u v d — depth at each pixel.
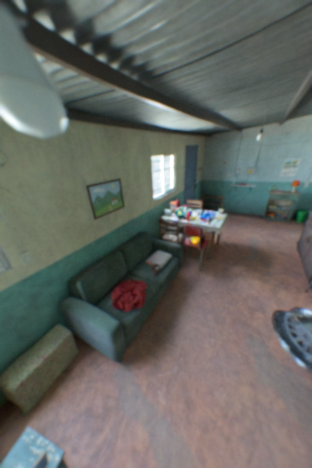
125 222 2.593
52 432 1.513
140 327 2.015
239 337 2.030
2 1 0.162
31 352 1.670
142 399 1.603
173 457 1.372
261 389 1.660
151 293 2.100
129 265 2.457
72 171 1.732
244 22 0.697
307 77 1.320
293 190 4.657
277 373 1.763
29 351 1.681
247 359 1.846
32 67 0.171
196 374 1.734
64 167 1.662
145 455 1.383
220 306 2.393
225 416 1.519
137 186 2.692
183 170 4.219
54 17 0.620
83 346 2.006
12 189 1.372
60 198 1.675
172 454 1.381
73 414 1.571
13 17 0.171
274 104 2.215
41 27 0.604
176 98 1.369
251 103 1.941
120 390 1.660
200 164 5.320
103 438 1.455
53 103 0.182
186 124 2.740
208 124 3.073
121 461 1.373
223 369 1.769
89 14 0.588
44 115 0.179
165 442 1.420
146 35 0.702
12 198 1.380
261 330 2.106
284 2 0.655
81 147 1.776
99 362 1.857
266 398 1.616
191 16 0.634
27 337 1.702
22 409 1.587
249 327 2.134
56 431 1.514
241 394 1.626
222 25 0.709
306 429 1.504
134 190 2.642
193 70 0.993
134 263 2.527
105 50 0.743
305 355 1.866
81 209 1.892
